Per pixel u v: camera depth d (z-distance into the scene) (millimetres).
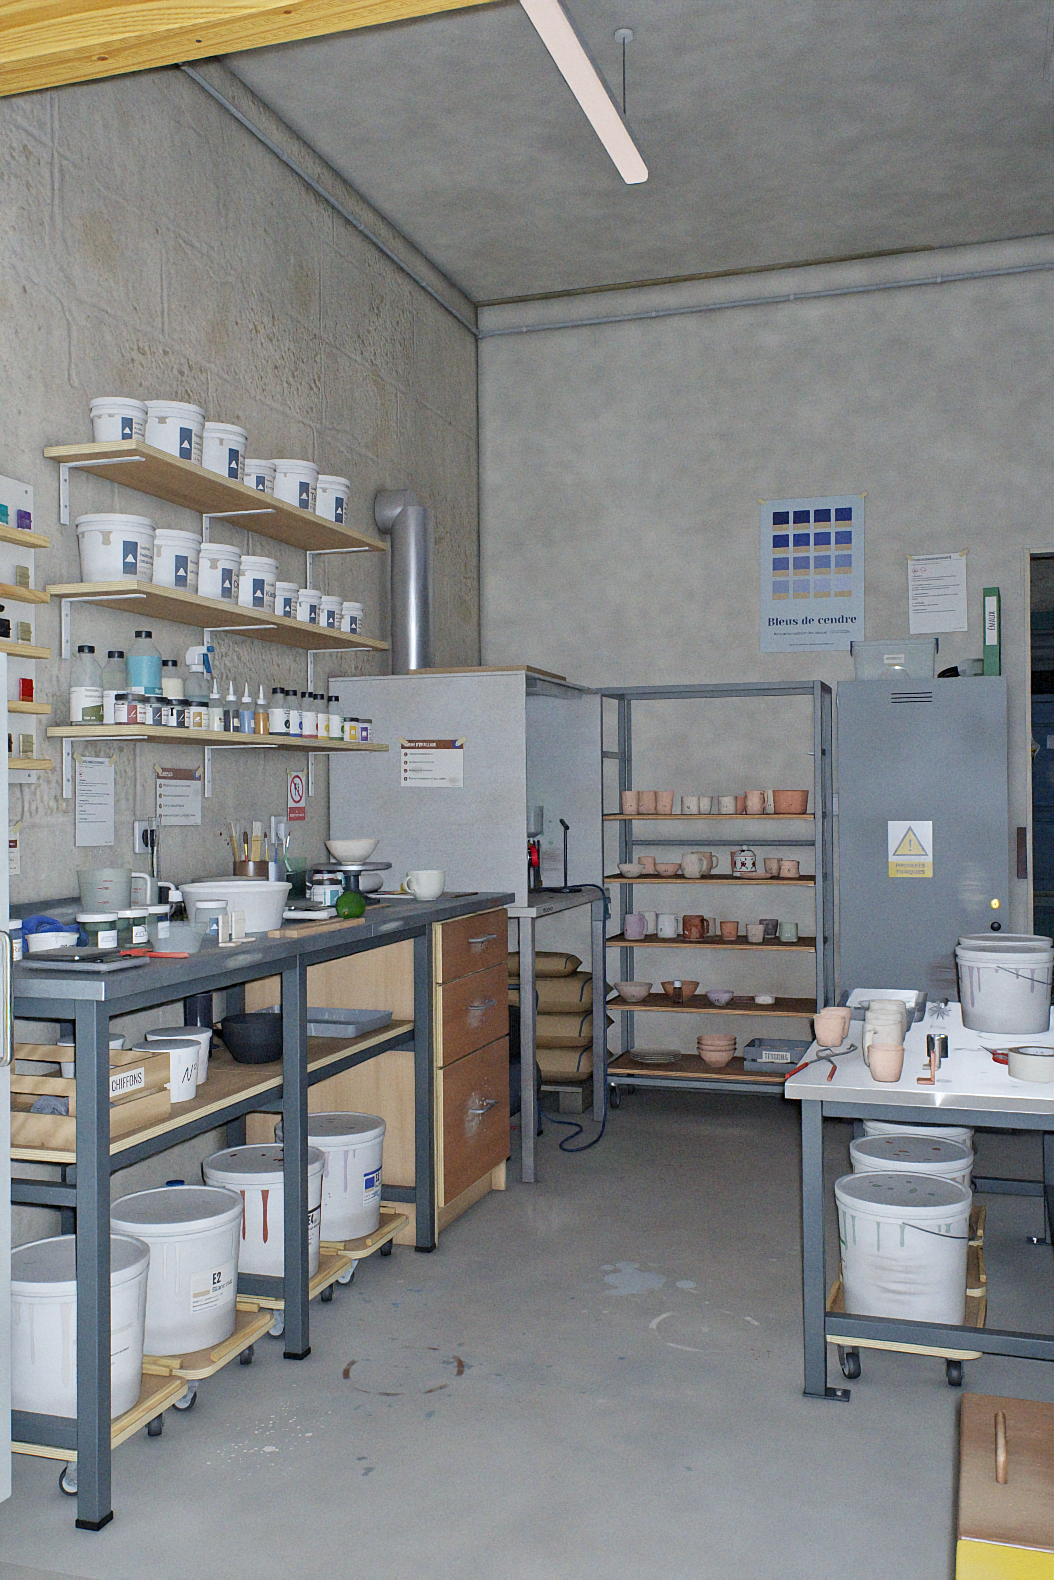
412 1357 2988
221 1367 2947
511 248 5279
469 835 4369
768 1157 4597
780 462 5509
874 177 4704
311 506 3976
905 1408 2724
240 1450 2574
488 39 3828
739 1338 3077
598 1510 2347
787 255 5372
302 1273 2987
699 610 5609
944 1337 2703
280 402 4237
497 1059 4134
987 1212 3984
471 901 3912
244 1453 2562
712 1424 2661
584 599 5757
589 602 5751
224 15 1989
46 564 3172
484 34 3803
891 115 4279
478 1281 3449
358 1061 3367
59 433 3220
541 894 4869
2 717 2278
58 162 3234
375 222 4920
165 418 3340
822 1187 2774
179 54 2088
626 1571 2164
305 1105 3006
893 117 4292
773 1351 3004
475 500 5861
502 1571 2167
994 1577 1325
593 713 5163
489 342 5887
